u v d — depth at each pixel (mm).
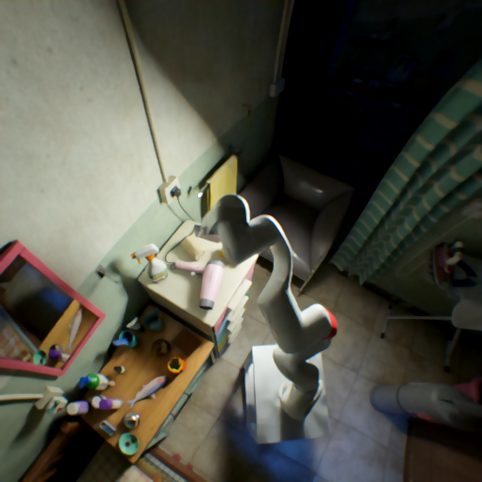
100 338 1020
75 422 971
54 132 456
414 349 1713
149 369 1098
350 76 2393
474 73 736
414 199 1125
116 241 849
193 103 823
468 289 1066
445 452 1178
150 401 1025
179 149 907
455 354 1669
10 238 477
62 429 915
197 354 1126
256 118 1368
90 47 428
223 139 1162
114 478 1000
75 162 548
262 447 1482
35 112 403
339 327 1868
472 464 1080
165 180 913
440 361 1651
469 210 1016
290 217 1790
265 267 2168
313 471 1377
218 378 1746
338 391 1627
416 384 1213
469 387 1401
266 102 1373
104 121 556
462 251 1037
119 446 923
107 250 827
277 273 581
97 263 809
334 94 2459
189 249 1055
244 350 1838
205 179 1210
